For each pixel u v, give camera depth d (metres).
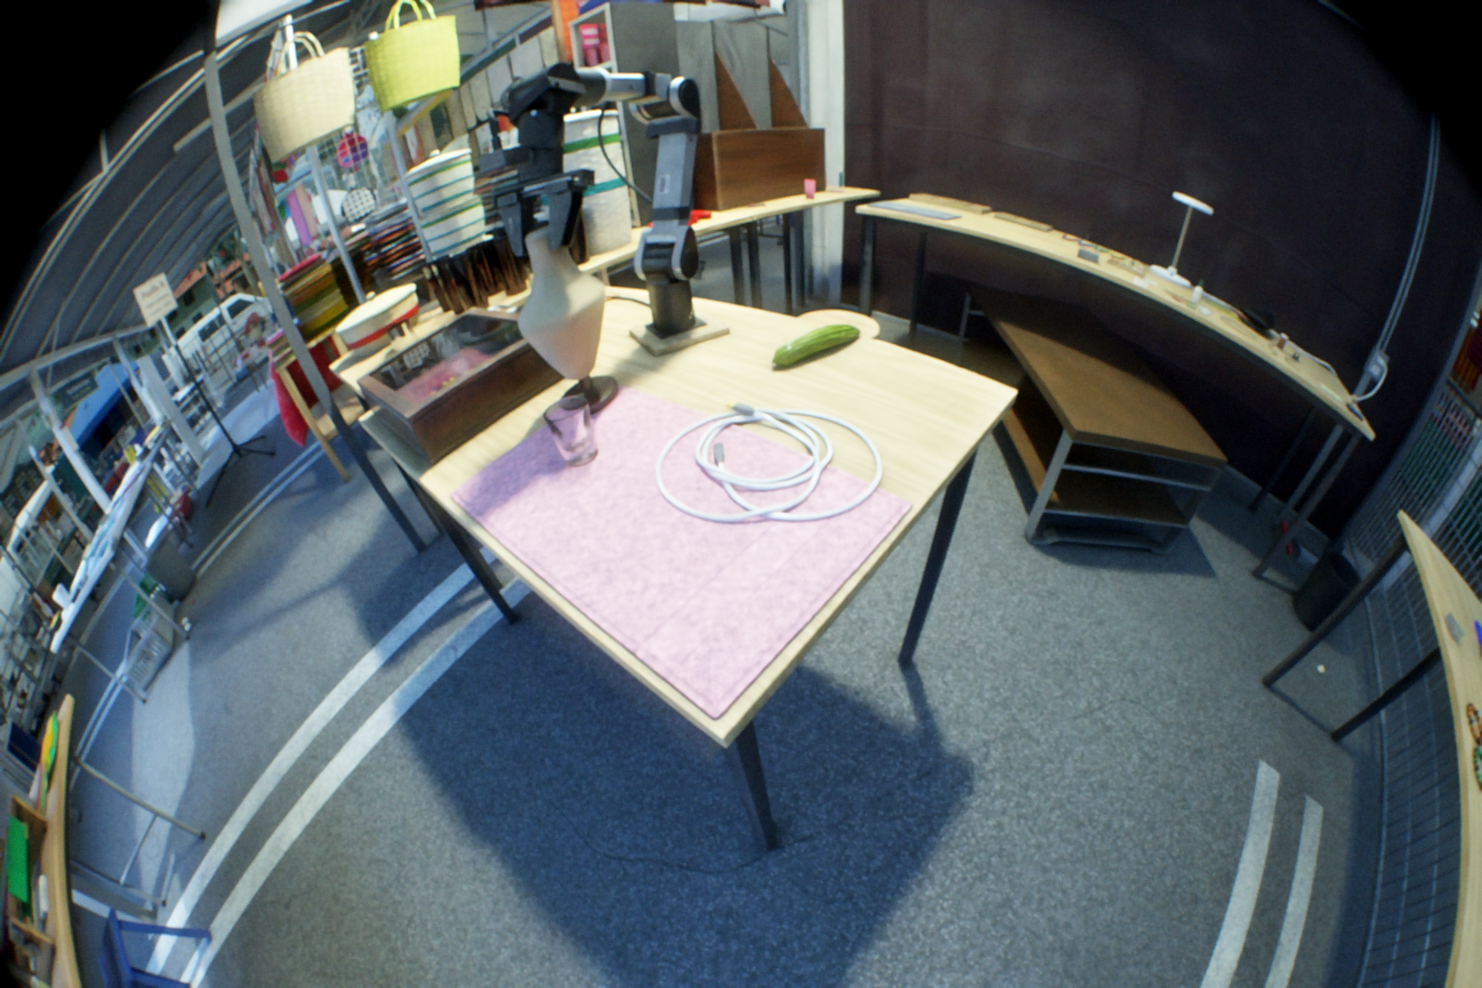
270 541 1.795
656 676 0.400
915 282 2.021
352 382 0.847
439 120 2.484
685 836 1.035
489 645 1.342
